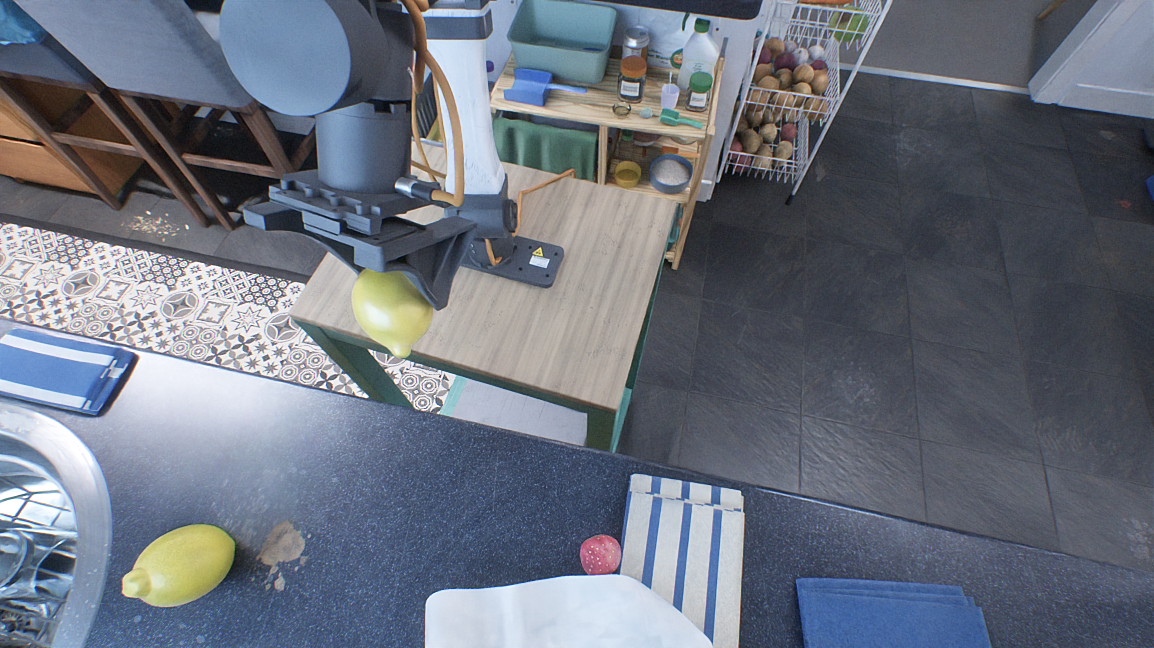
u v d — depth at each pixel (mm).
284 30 231
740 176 1987
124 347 628
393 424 582
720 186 1963
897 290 1743
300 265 1791
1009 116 2146
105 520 532
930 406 1549
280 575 510
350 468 559
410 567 513
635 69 1277
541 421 1265
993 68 2292
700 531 516
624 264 772
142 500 544
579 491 548
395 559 517
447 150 598
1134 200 1931
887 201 1928
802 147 1866
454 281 757
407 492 547
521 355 701
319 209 310
